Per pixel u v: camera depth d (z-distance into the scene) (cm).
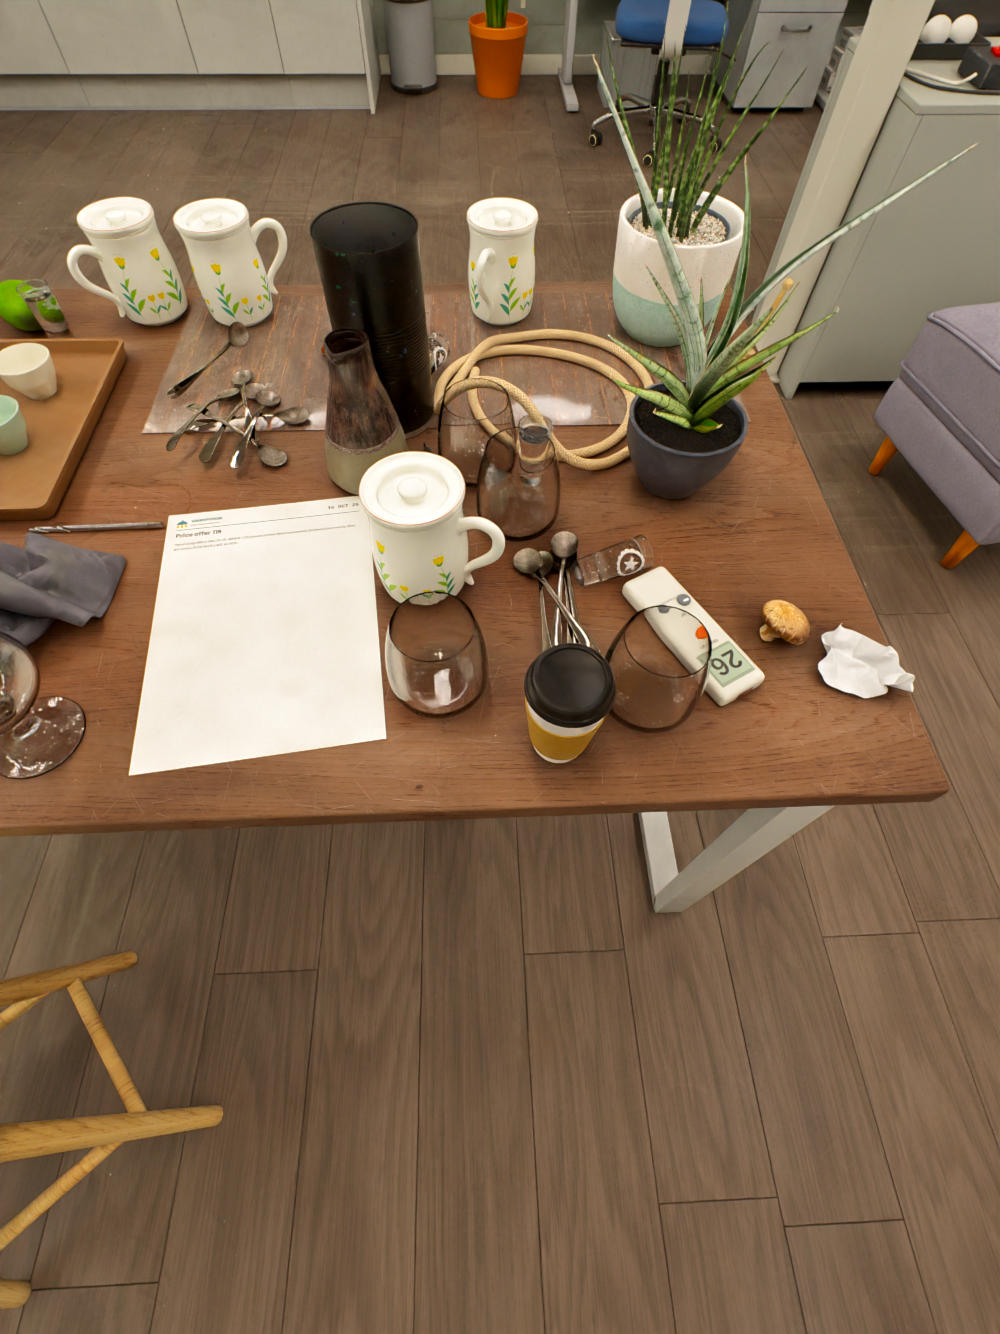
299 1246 90.9
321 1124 98.5
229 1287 88.5
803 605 60.4
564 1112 99.6
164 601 59.7
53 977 89.9
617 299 79.4
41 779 50.3
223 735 52.5
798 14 287.2
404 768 51.1
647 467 63.1
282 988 108.4
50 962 110.2
